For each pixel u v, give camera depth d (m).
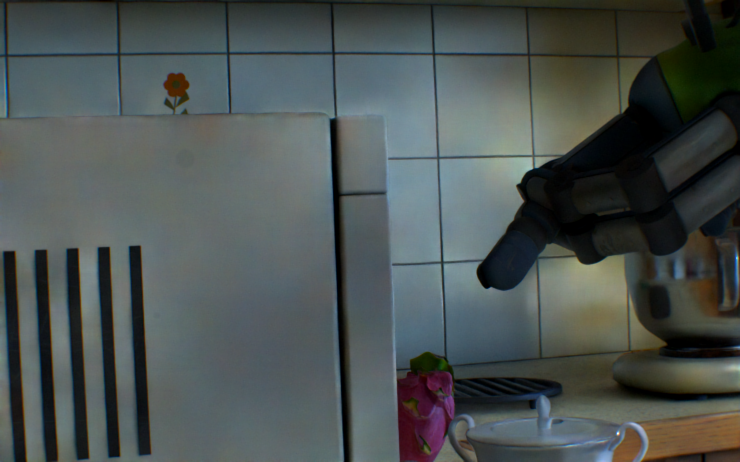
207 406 0.653
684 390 1.382
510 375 1.700
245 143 0.659
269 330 0.663
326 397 0.673
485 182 1.856
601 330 1.915
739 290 1.386
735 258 1.344
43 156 0.627
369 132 0.680
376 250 0.681
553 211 0.541
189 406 0.650
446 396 0.980
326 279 0.673
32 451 0.625
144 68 1.703
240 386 0.658
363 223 0.679
